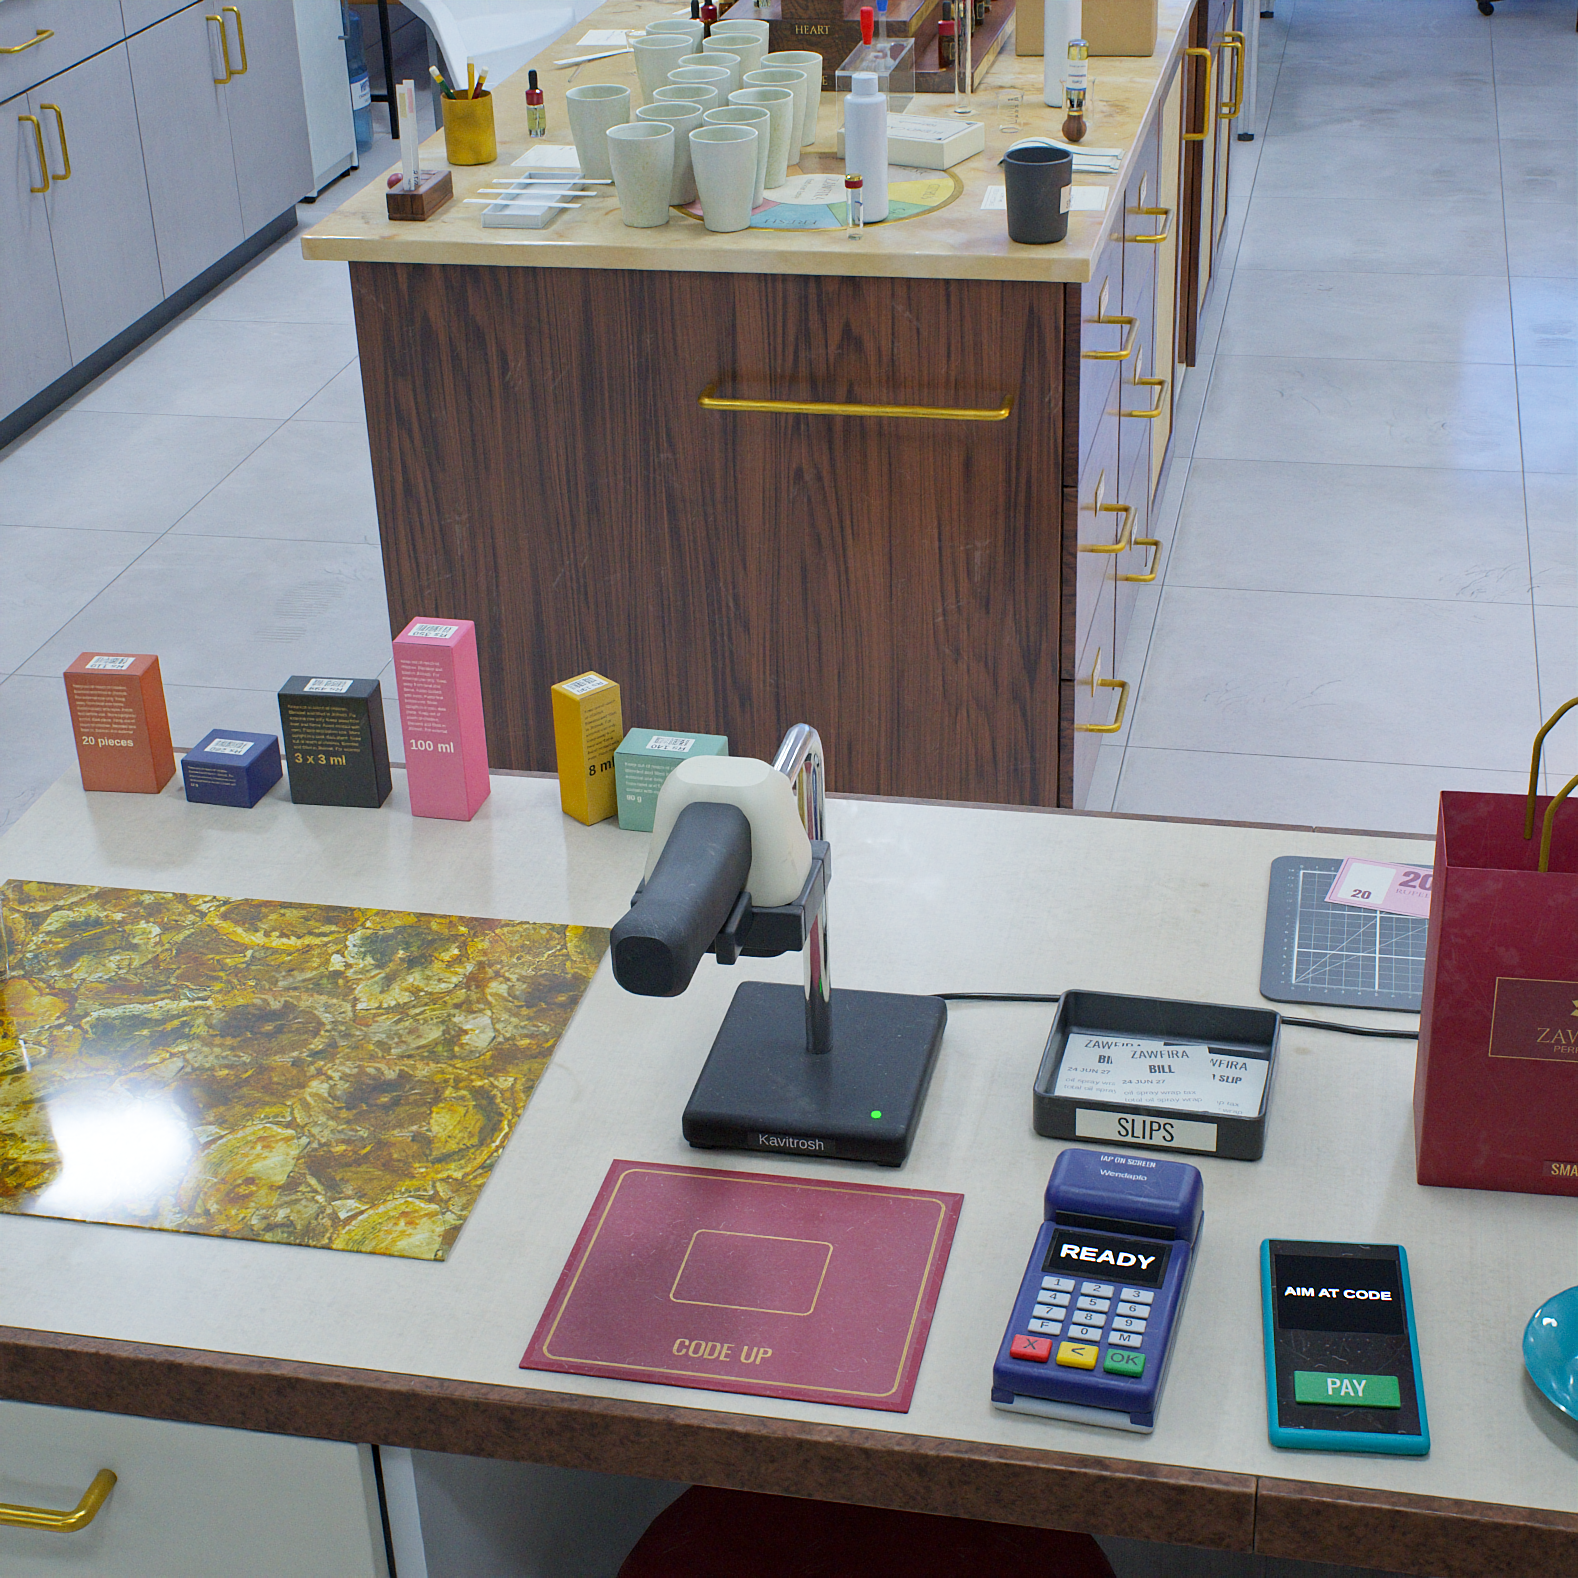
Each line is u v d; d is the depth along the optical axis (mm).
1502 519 4659
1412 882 1736
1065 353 3090
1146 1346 1301
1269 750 3914
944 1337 1355
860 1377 1327
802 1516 1657
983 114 3599
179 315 5986
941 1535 1637
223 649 4367
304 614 4481
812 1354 1344
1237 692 4089
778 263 3080
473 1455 1346
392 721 4106
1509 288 5811
